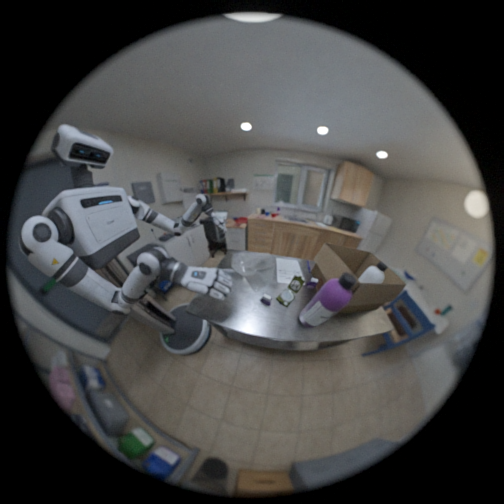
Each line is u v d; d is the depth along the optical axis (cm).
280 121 54.5
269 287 41.7
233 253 64.9
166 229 48.3
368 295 18.2
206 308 31.8
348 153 70.8
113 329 45.8
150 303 49.4
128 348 41.6
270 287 41.7
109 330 40.2
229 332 73.4
